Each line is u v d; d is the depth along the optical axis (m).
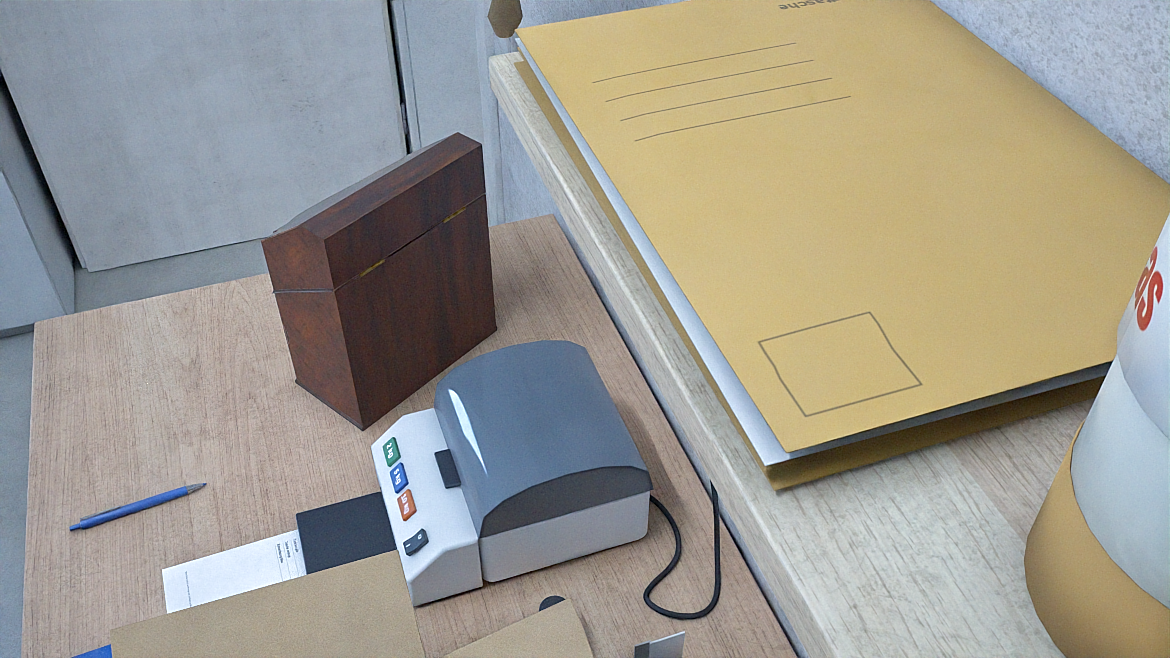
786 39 0.585
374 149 2.894
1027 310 0.426
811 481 0.394
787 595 0.370
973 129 0.518
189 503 1.187
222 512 1.178
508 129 1.814
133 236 2.819
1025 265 0.444
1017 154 0.502
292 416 1.283
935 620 0.351
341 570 0.919
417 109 2.860
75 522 1.168
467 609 1.088
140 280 2.833
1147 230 0.462
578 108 0.538
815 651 0.357
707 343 0.422
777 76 0.556
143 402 1.300
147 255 2.870
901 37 0.588
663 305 0.460
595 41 0.588
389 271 1.173
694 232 0.461
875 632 0.348
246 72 2.633
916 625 0.349
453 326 1.314
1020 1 0.568
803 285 0.434
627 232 0.486
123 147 2.652
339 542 1.137
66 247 2.830
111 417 1.282
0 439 2.422
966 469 0.398
